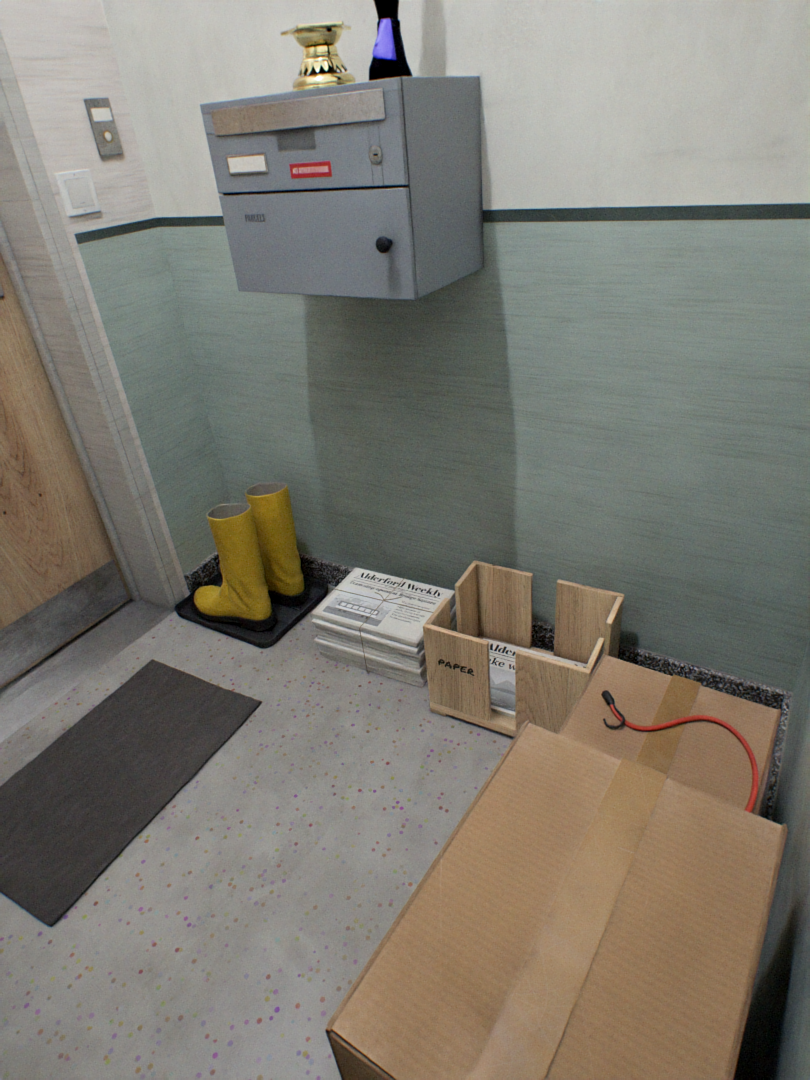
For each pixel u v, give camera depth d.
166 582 1.939
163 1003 1.084
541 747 0.763
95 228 1.546
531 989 0.553
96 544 1.903
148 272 1.688
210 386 1.885
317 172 1.090
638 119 1.058
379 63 1.064
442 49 1.152
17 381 1.618
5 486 1.647
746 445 1.221
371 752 1.483
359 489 1.786
